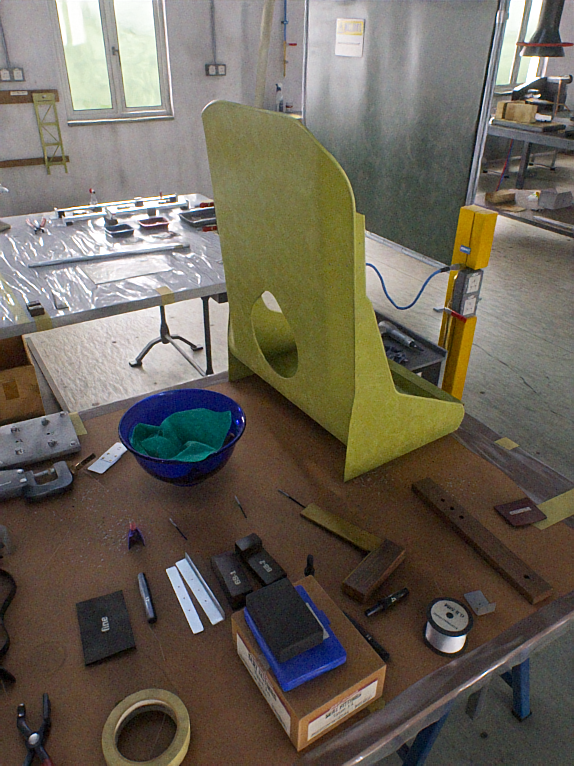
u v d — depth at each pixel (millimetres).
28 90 4718
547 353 3359
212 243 2584
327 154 875
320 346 1084
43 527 1080
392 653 876
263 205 1066
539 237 5128
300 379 1197
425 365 2104
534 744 1558
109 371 3131
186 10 5068
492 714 1621
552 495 1170
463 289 2227
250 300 1251
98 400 2896
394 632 905
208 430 1179
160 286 2169
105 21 4850
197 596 954
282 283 1113
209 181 5838
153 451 1111
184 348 3357
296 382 1216
